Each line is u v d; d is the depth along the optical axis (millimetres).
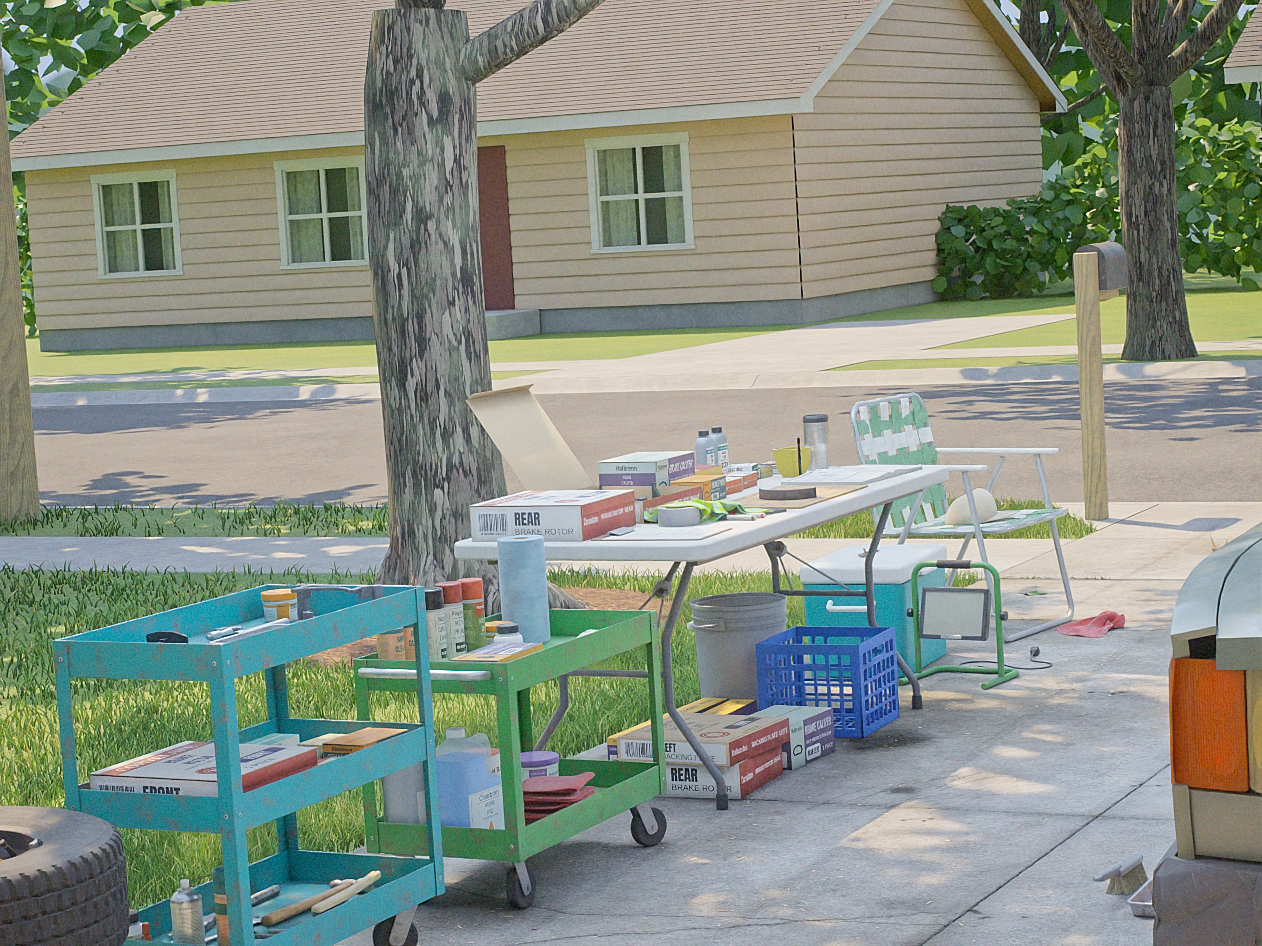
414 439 10868
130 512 16030
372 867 6308
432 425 10847
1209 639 4132
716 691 8728
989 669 9306
